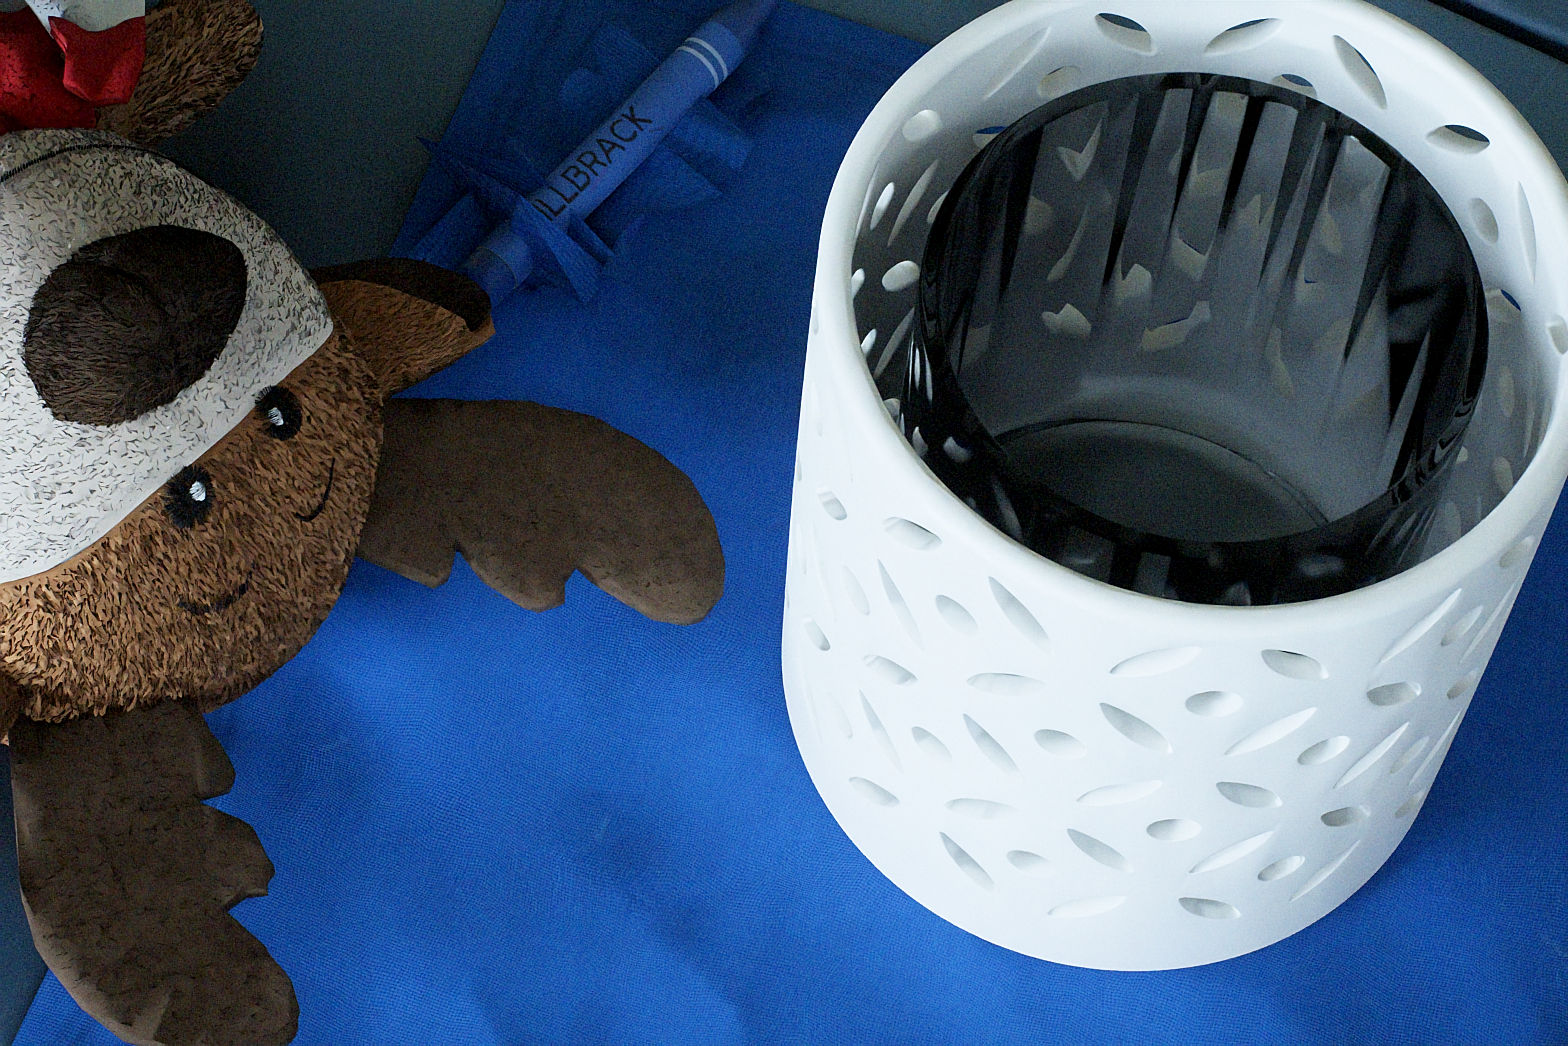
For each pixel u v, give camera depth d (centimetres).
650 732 62.4
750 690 62.8
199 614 57.9
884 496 53.6
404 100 67.3
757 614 63.4
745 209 66.5
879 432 53.1
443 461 61.5
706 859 61.5
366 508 60.5
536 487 61.6
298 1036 59.9
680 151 66.5
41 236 57.1
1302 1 56.5
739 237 66.3
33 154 58.3
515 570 60.9
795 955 60.9
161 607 57.5
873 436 53.1
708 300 65.8
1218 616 52.2
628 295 65.7
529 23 68.0
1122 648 52.8
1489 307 58.3
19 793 57.7
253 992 56.9
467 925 60.8
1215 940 60.2
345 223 66.2
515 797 61.8
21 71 60.1
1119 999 60.8
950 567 53.2
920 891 60.8
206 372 57.3
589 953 60.7
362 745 62.0
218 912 57.4
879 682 57.1
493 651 62.8
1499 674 63.5
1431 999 61.1
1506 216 56.7
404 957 60.6
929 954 61.0
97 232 57.2
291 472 58.2
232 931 57.3
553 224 64.9
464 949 60.7
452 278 63.1
